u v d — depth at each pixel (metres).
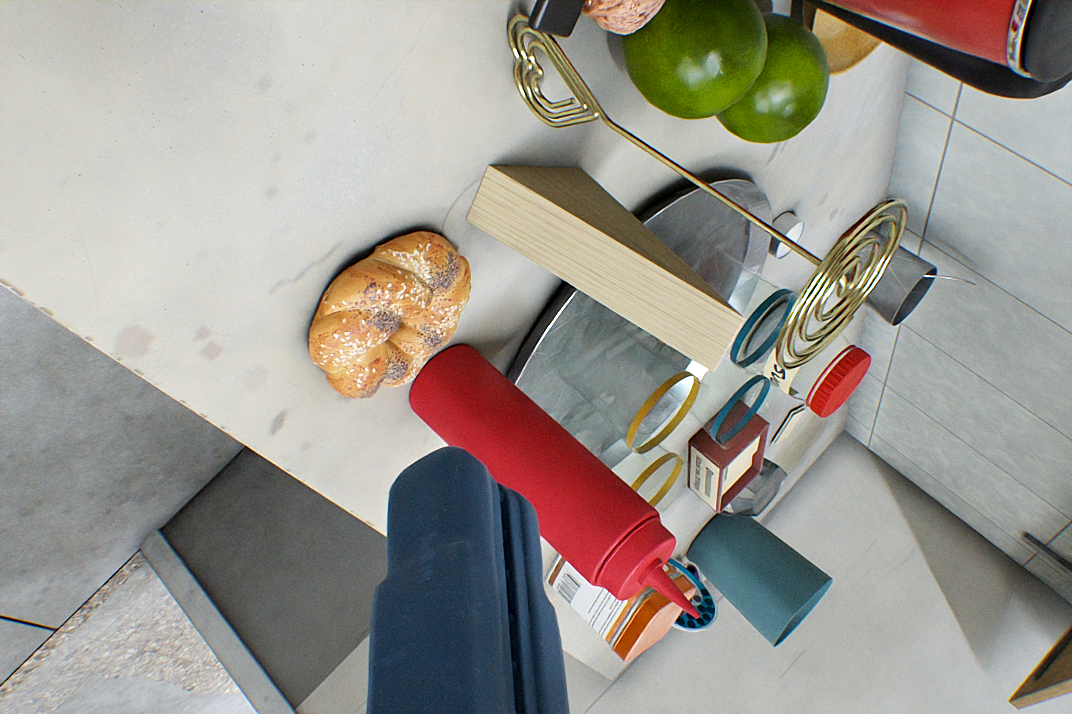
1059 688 1.114
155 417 1.646
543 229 0.470
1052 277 0.861
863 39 0.656
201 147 0.345
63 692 1.944
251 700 1.654
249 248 0.393
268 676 1.668
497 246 0.523
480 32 0.411
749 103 0.517
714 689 1.501
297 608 1.717
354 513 0.594
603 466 0.510
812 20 0.570
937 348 1.134
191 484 1.830
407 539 0.154
